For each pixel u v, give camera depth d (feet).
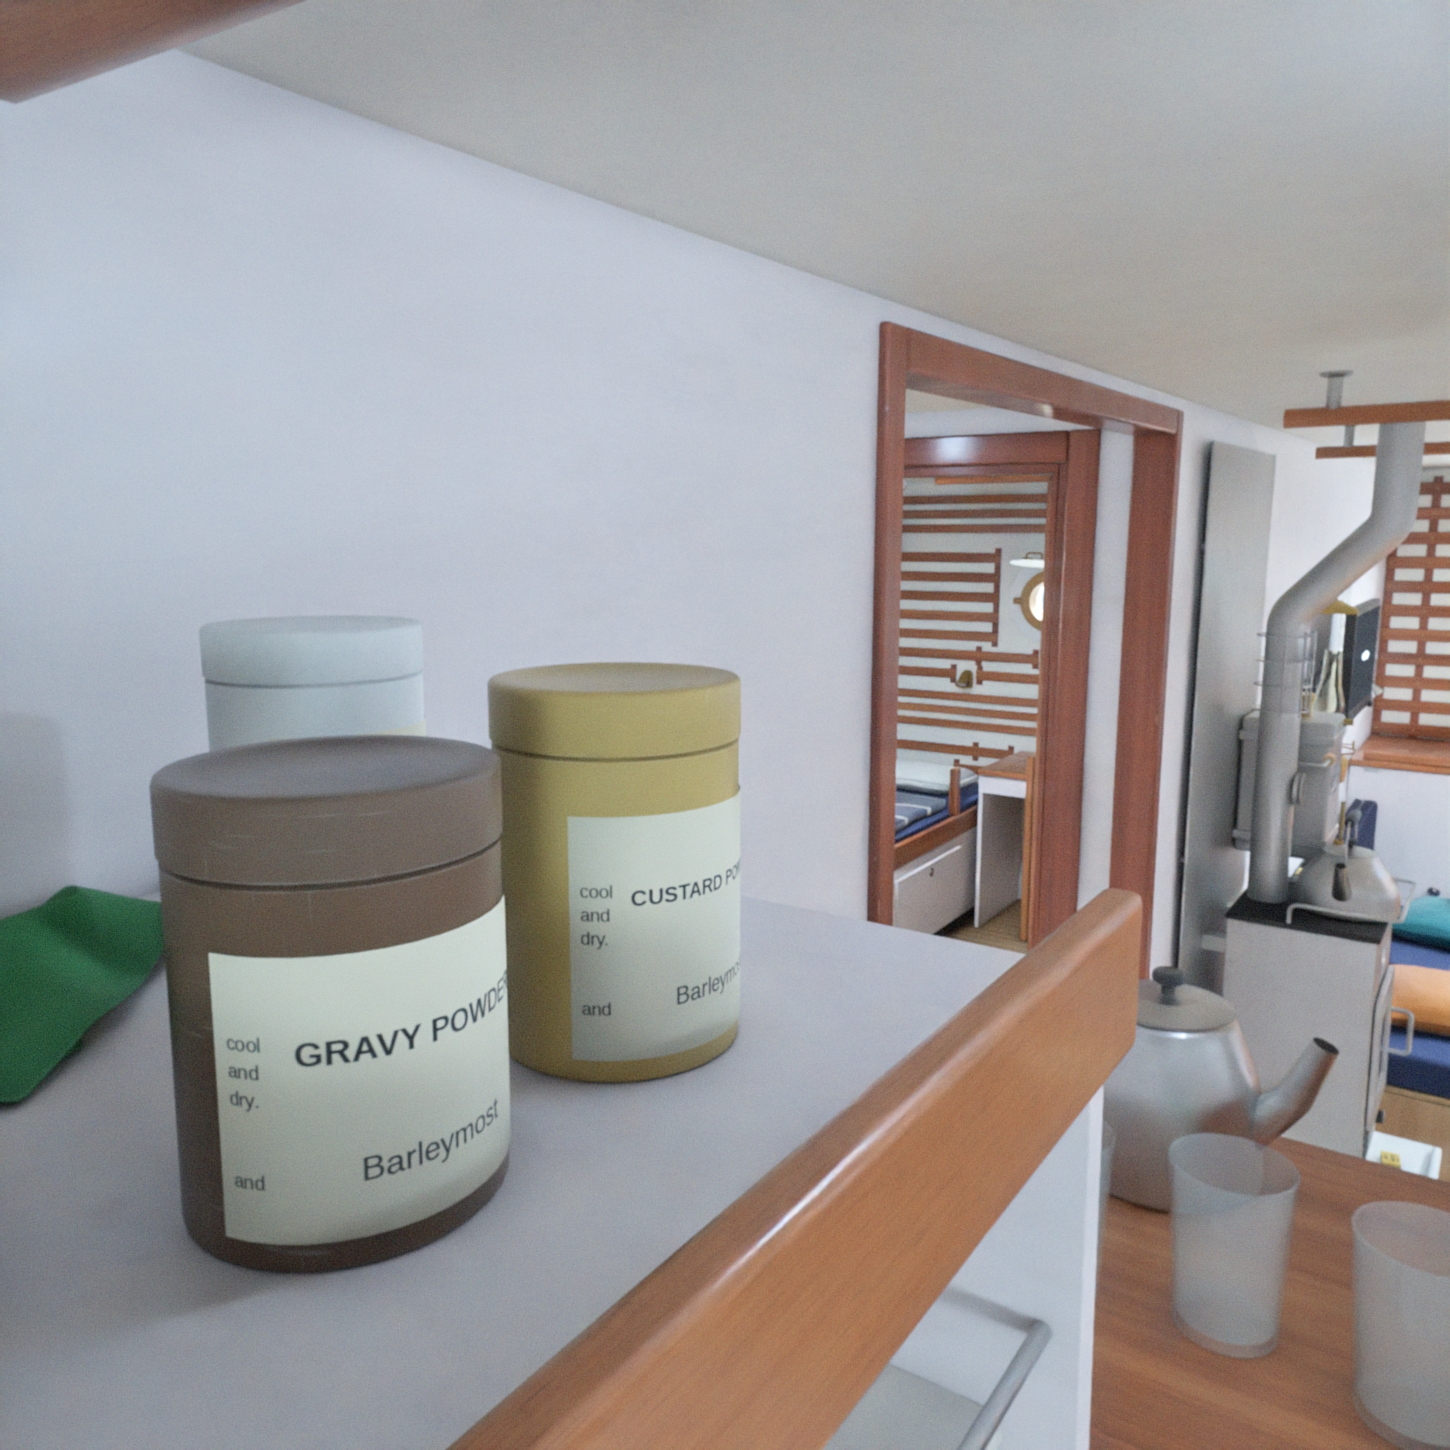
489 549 2.361
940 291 3.528
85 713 1.731
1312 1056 2.756
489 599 2.374
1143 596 6.702
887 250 2.999
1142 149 2.215
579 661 2.617
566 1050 1.191
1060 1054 1.220
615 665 1.355
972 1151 1.031
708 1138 1.087
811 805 3.550
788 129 2.086
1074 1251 1.518
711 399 2.941
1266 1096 2.837
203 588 1.864
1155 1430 2.145
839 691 3.633
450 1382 0.785
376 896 0.865
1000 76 1.850
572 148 2.191
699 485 2.931
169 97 1.759
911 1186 0.925
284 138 1.916
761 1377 0.750
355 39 1.713
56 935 1.425
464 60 1.785
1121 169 2.336
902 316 3.753
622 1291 0.874
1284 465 9.355
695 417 2.892
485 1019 0.955
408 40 1.714
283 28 1.680
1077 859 7.121
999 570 18.903
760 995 1.414
